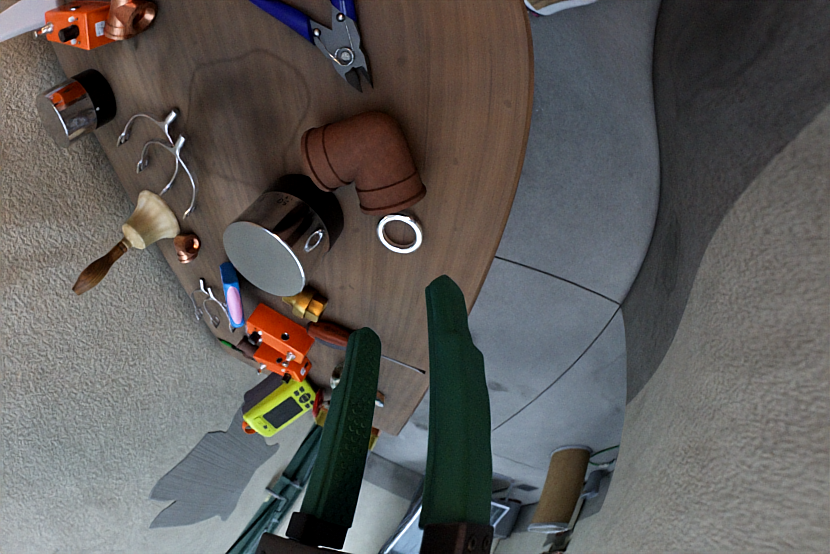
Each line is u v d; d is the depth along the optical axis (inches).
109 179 15.48
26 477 14.41
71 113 8.74
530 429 54.33
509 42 2.73
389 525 124.59
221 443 35.92
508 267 34.87
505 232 31.90
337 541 3.36
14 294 12.63
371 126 4.98
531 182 25.07
